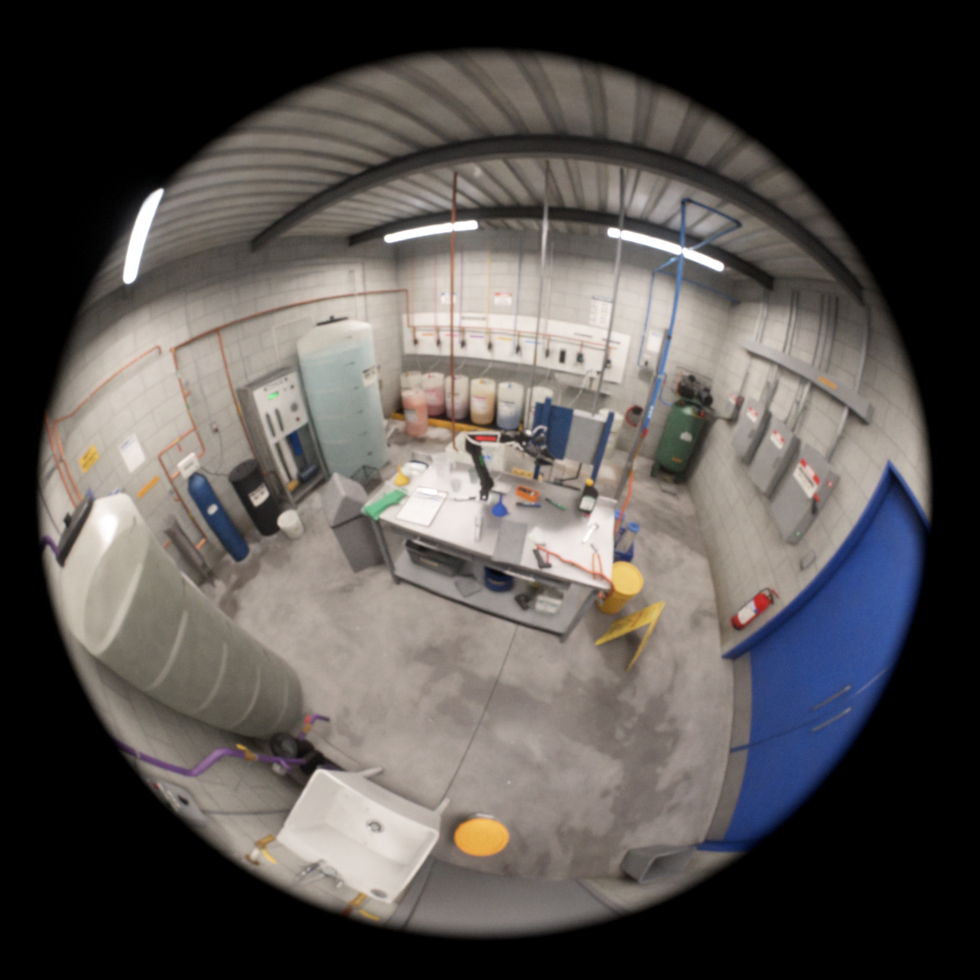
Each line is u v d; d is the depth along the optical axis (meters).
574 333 3.332
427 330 4.028
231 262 1.187
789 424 1.295
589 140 0.465
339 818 0.489
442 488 1.816
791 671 0.741
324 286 2.455
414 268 3.405
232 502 2.237
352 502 1.882
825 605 0.673
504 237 2.758
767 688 0.893
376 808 0.595
